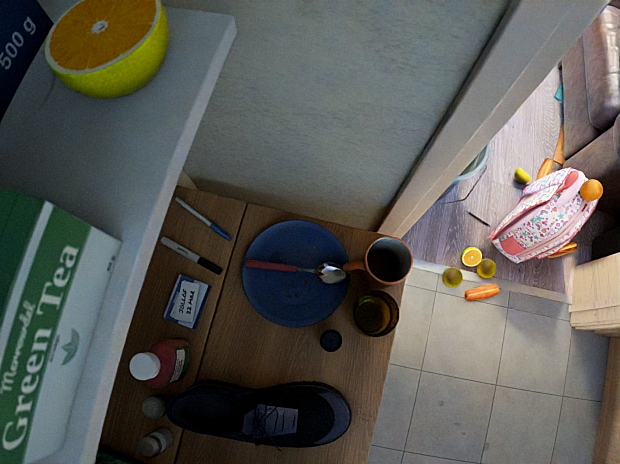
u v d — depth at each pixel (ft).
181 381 2.191
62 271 0.537
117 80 0.656
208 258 2.392
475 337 4.693
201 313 2.302
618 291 3.953
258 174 2.359
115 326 0.666
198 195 2.499
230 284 2.353
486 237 5.041
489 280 4.879
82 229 0.567
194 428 1.857
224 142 2.028
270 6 1.053
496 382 4.547
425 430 4.385
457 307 4.788
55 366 0.555
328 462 2.095
